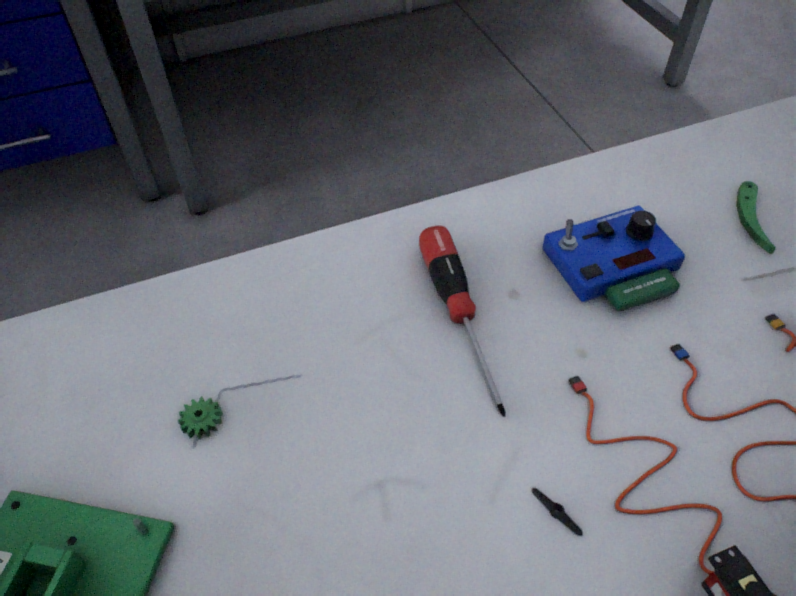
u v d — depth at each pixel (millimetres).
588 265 574
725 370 528
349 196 1849
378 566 439
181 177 1702
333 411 512
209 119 2084
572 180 673
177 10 2174
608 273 568
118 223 1799
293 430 502
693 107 2075
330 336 557
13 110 1529
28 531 449
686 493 466
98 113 1607
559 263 588
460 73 2217
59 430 506
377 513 461
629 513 456
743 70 2197
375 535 451
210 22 2174
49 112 1562
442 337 554
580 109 2080
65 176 1925
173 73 2249
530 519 456
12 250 1743
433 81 2191
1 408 519
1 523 452
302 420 508
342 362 540
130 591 423
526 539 448
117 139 1675
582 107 2086
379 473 479
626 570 434
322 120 2069
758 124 724
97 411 516
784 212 639
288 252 618
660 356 538
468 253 613
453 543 447
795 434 493
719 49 2278
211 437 500
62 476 483
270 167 1933
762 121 727
